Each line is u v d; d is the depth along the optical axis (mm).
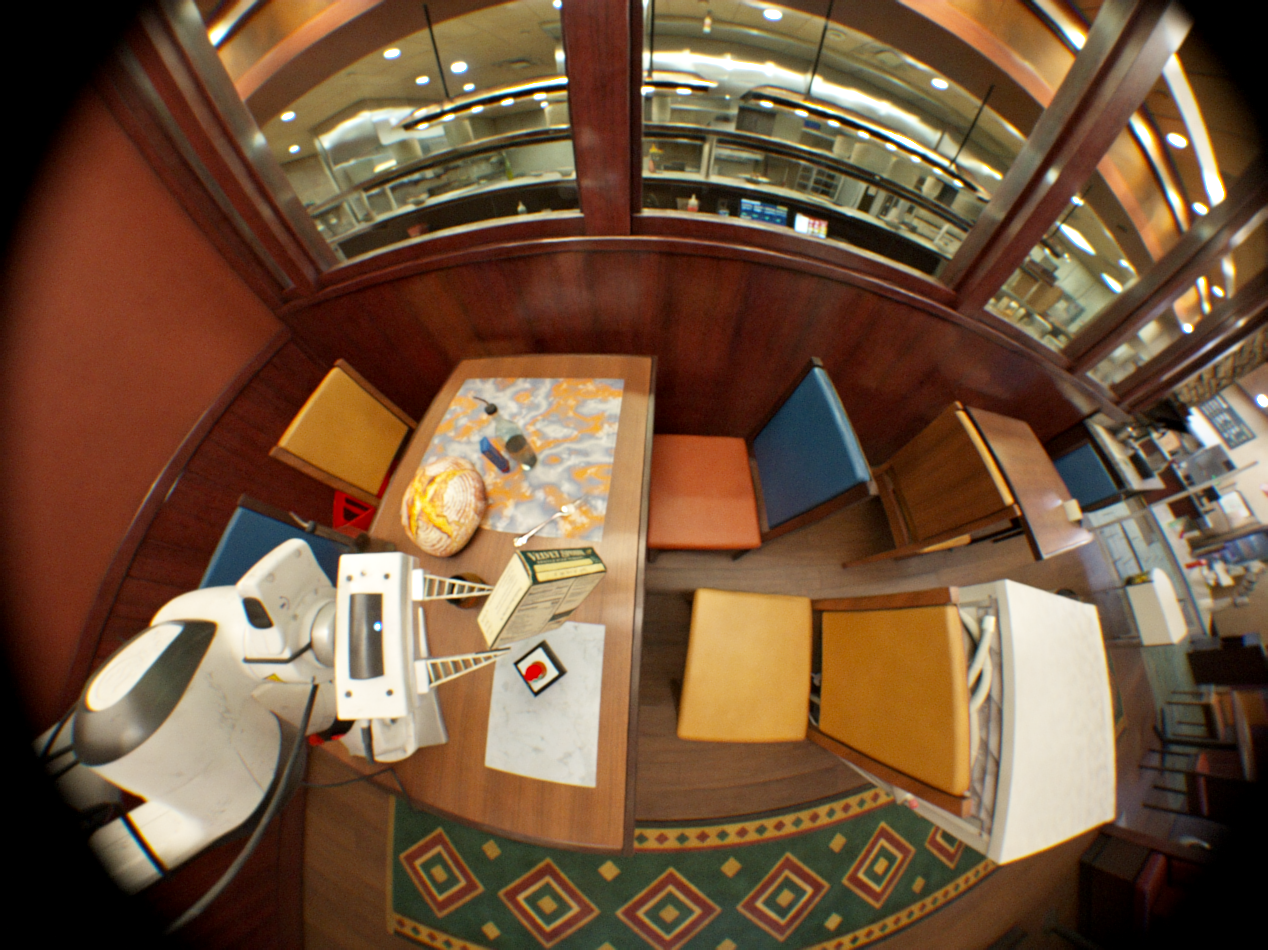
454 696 338
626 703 370
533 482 582
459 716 321
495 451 529
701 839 564
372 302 628
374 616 138
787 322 761
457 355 888
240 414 465
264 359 531
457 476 482
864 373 903
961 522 599
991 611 366
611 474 605
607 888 428
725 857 515
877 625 467
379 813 426
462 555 482
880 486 1041
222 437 402
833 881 395
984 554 1206
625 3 159
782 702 558
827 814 583
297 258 420
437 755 273
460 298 682
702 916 359
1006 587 349
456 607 426
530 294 699
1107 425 786
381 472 789
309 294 525
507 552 496
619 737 338
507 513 539
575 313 768
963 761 183
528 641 412
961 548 1237
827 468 565
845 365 883
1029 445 783
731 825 595
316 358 776
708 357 915
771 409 846
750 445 1006
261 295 452
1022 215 298
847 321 723
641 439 659
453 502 455
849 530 1310
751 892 413
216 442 381
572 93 287
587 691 376
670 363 948
